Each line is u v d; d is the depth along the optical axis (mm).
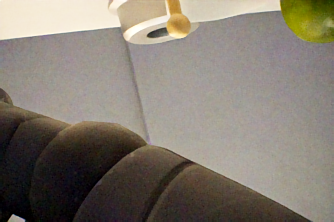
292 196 1604
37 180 118
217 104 1596
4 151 124
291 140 1636
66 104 1506
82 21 680
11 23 642
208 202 106
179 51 1596
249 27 1668
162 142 1534
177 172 112
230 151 1580
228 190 109
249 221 103
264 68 1656
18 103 1474
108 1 640
